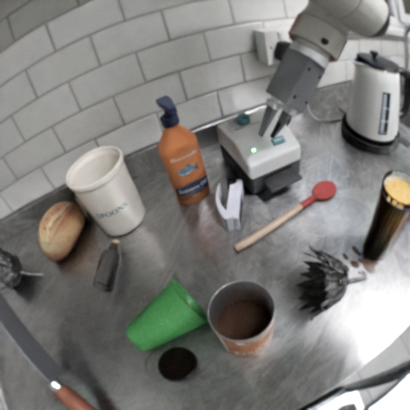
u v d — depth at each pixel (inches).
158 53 19.80
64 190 24.16
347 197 18.91
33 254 22.02
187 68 21.60
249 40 21.36
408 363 13.32
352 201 18.52
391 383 27.71
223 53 21.57
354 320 12.55
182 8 17.68
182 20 18.44
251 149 19.53
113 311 16.68
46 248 19.47
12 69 15.41
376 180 19.25
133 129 23.52
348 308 13.22
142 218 22.00
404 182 11.88
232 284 12.03
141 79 20.82
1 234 23.92
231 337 12.12
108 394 12.31
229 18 19.41
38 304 17.92
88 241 21.71
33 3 12.40
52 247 19.42
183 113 24.26
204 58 21.39
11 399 11.03
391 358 32.05
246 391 11.45
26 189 22.74
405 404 7.52
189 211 21.63
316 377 10.91
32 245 22.92
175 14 17.89
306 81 14.45
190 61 21.18
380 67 16.17
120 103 21.51
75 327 16.12
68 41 16.24
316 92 27.05
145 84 21.27
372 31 9.03
